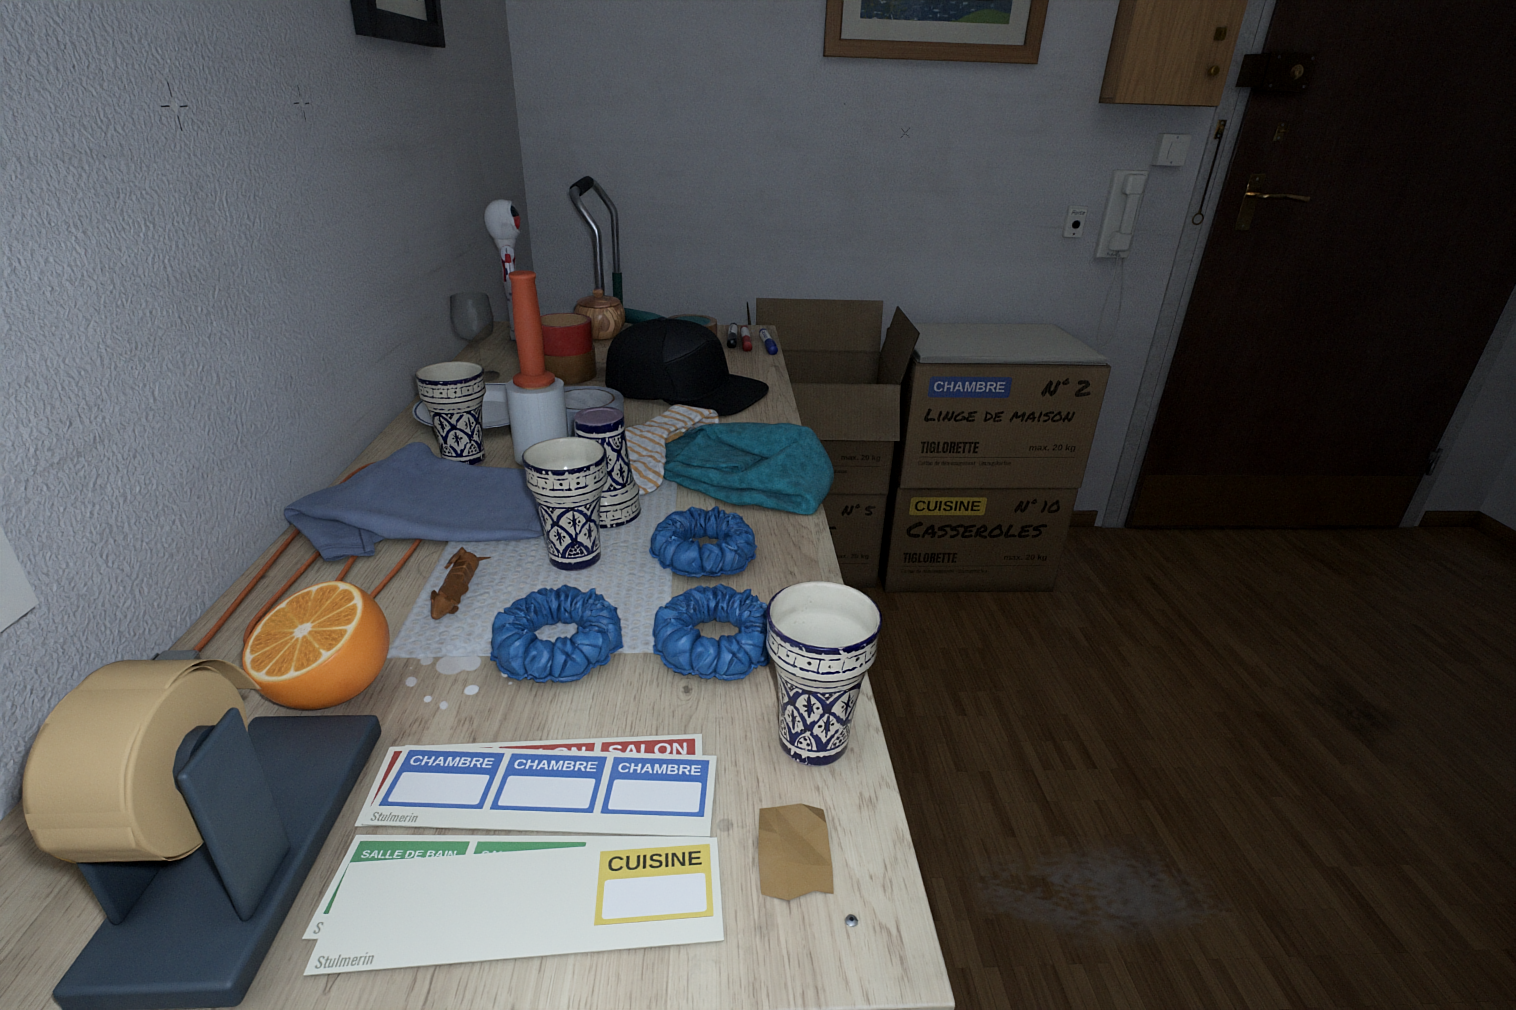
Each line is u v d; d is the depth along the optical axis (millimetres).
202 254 722
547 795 532
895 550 2086
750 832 514
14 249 528
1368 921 1316
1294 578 2277
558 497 726
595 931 448
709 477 932
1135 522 2492
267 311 827
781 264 2080
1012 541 2091
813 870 487
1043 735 1681
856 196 2008
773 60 1854
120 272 622
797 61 1857
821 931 455
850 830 518
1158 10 1767
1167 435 2351
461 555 758
